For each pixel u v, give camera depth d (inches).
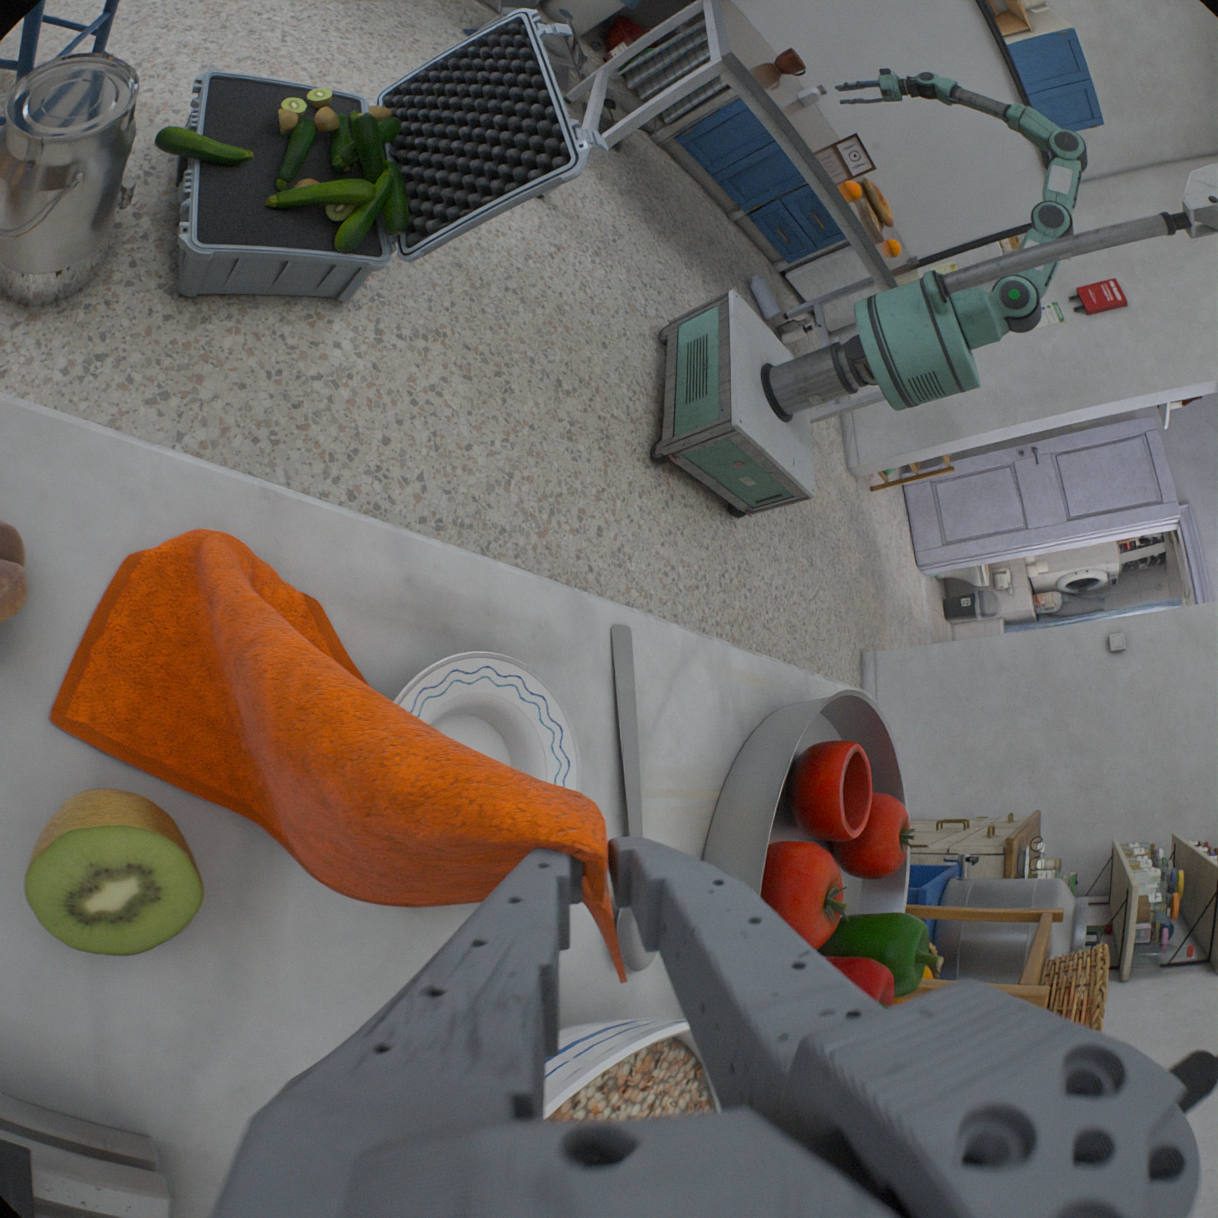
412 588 9.69
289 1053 6.56
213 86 25.82
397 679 9.26
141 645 6.26
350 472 40.82
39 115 11.82
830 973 2.19
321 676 4.53
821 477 109.10
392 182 34.48
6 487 4.92
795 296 119.96
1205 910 34.56
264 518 7.89
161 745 6.29
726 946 2.45
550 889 2.93
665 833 13.57
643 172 80.05
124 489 6.28
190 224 26.17
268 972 6.74
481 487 49.85
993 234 80.80
